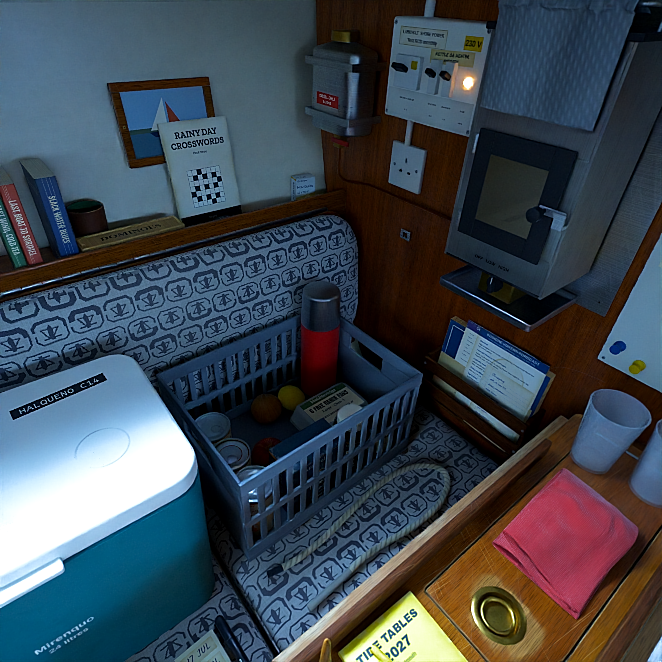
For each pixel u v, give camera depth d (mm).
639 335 691
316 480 800
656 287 650
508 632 482
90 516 494
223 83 968
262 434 1001
